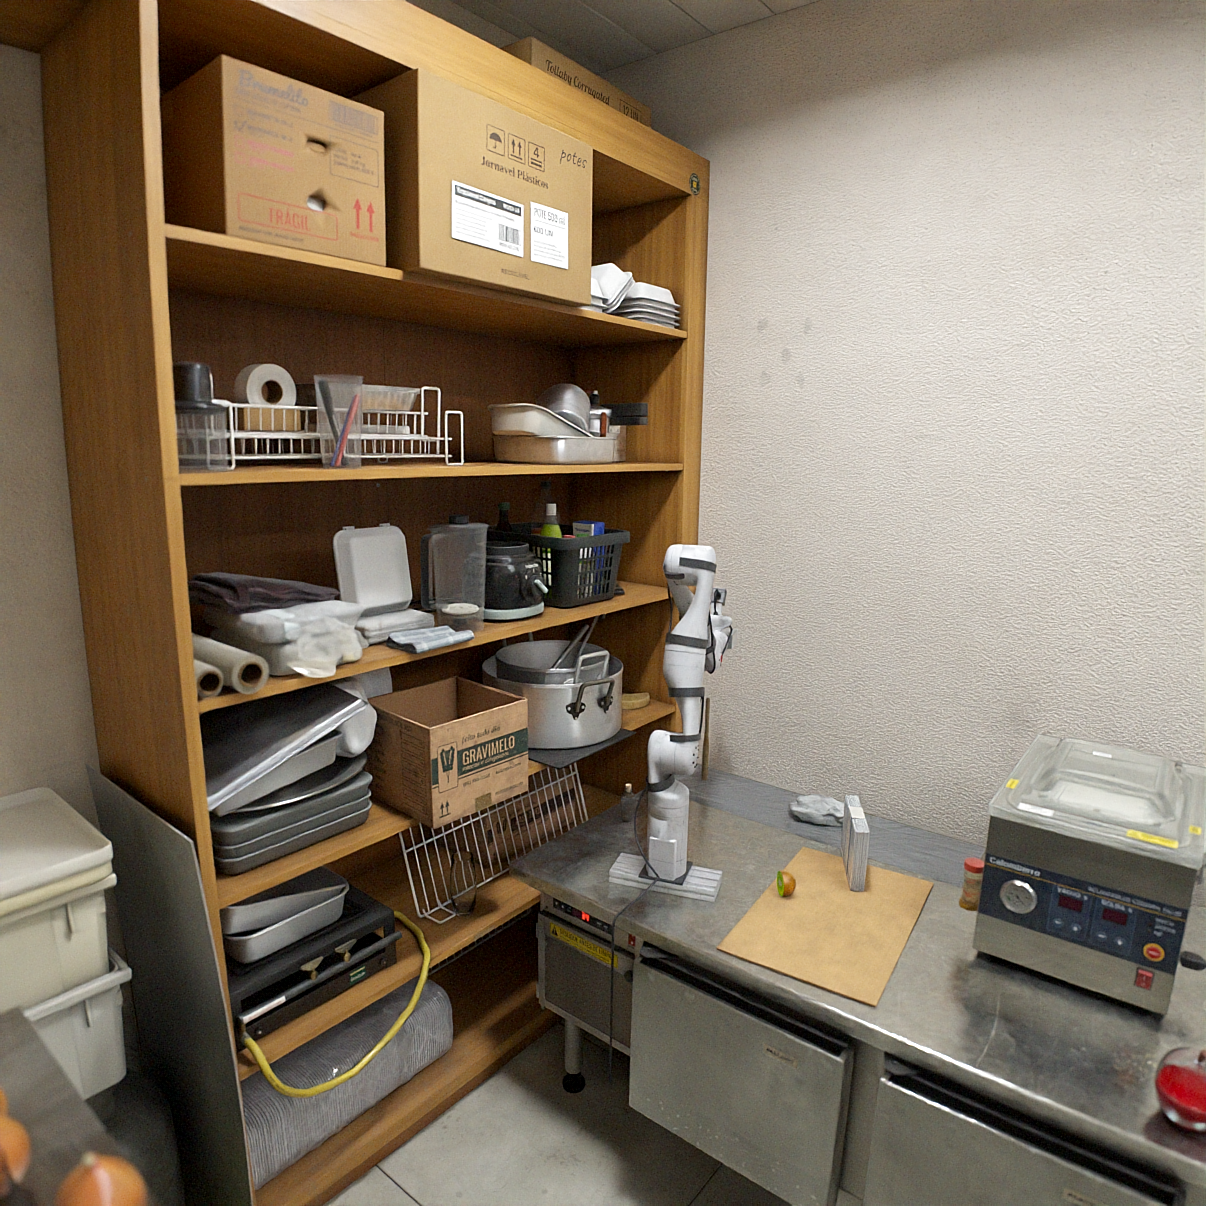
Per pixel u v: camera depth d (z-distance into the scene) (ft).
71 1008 4.410
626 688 8.837
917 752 7.203
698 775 8.016
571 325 7.033
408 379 7.058
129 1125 4.821
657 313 7.390
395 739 5.801
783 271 7.366
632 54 7.870
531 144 5.632
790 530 7.696
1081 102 5.688
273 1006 5.155
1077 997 4.691
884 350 6.893
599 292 6.808
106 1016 4.581
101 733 5.311
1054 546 6.266
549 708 7.021
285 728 5.165
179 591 4.264
